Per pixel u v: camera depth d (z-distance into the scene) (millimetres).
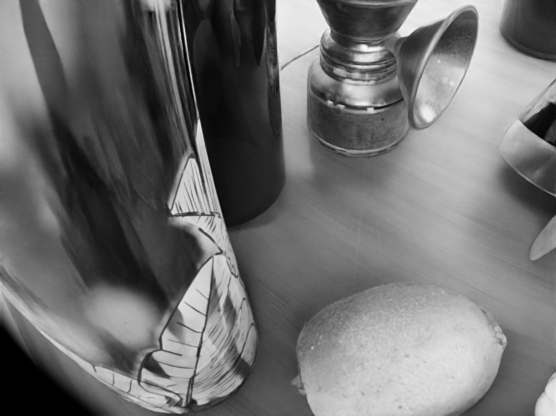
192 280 67
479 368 81
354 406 73
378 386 75
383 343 83
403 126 212
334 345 85
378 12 174
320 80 198
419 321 89
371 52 190
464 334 86
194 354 70
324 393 77
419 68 159
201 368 73
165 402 70
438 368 78
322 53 198
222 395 84
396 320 89
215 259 77
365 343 84
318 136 207
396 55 188
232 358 85
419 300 96
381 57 191
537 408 69
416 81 160
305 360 86
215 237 79
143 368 60
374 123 196
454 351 82
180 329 65
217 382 80
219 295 78
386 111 196
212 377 77
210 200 78
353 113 192
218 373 80
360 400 73
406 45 177
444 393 75
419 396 74
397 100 198
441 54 204
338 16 179
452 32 199
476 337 87
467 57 205
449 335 85
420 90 198
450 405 74
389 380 76
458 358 81
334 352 83
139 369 59
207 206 75
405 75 170
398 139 211
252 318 105
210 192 79
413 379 76
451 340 84
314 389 79
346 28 182
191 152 68
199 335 71
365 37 185
